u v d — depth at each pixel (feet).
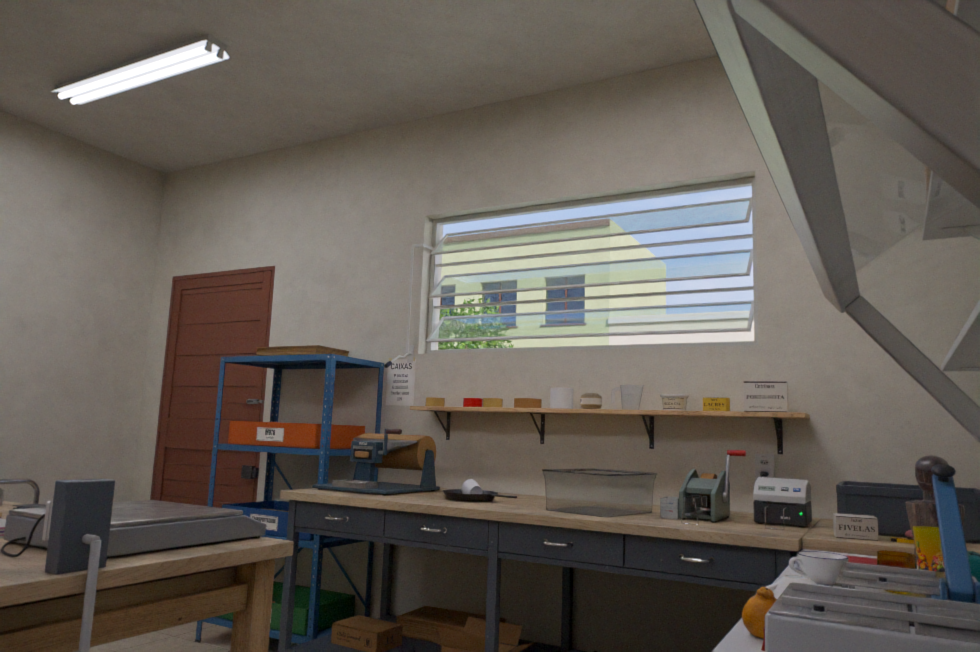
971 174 0.519
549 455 11.771
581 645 11.066
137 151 16.350
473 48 11.449
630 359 11.348
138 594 5.195
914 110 0.527
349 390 13.963
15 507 7.630
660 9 10.228
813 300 10.187
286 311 15.072
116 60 12.255
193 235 16.860
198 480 15.641
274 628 12.163
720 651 3.667
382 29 11.004
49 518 4.605
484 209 13.198
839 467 9.728
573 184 12.275
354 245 14.435
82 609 4.834
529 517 8.851
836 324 10.000
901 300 9.661
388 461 11.807
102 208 16.243
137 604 5.045
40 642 4.413
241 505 13.560
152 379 16.821
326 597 13.337
